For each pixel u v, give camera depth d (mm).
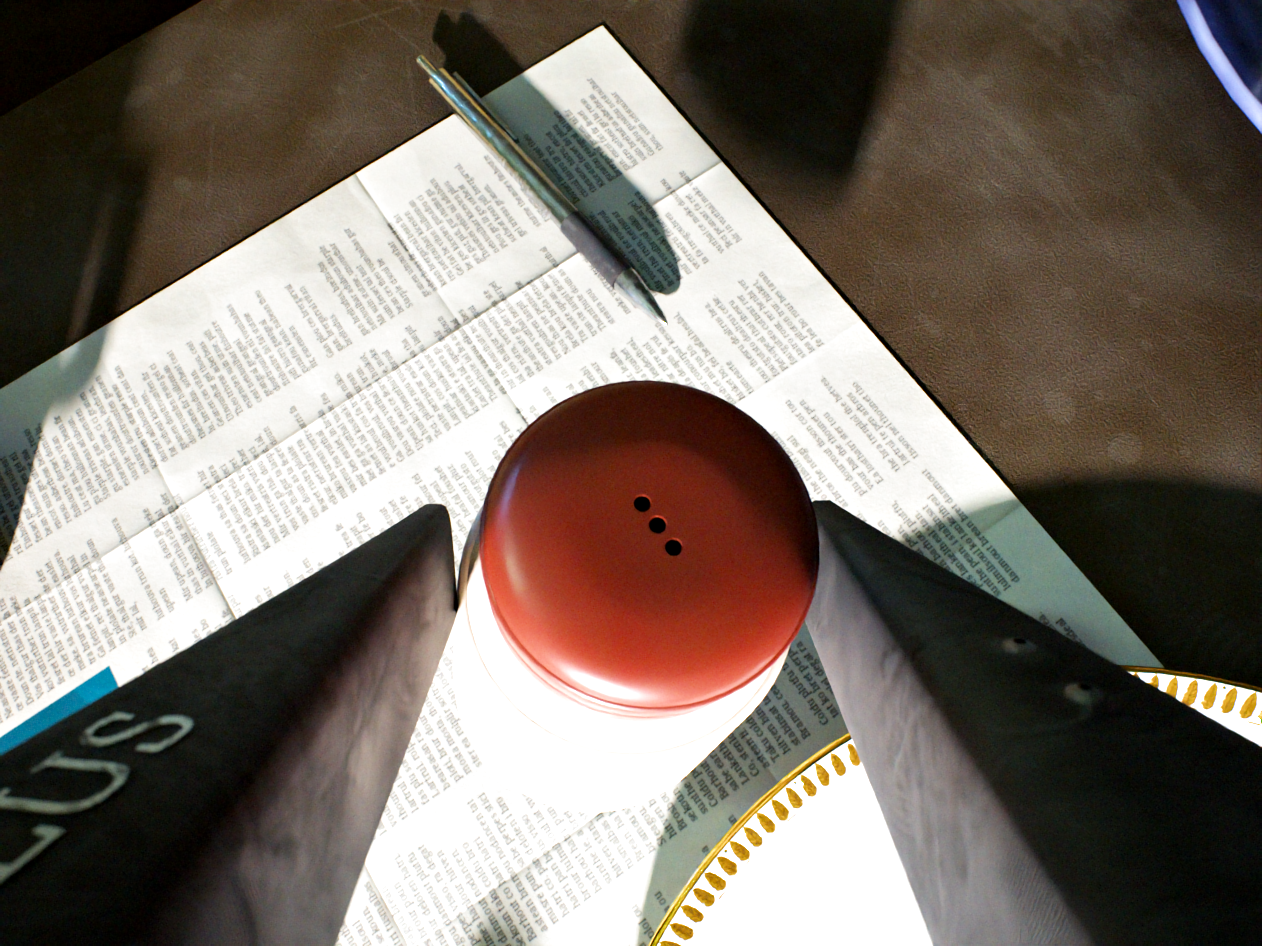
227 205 309
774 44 313
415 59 322
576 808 177
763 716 243
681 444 98
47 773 56
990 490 258
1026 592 248
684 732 113
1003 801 57
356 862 75
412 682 94
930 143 296
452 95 304
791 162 298
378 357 285
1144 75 298
